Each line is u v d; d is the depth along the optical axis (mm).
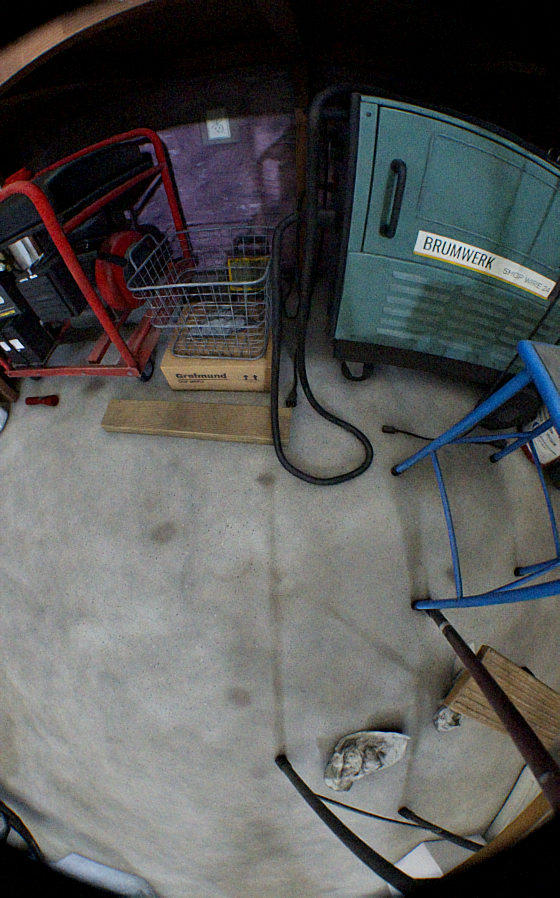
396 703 418
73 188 338
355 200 303
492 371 543
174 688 471
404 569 556
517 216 220
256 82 354
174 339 747
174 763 371
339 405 745
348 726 406
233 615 546
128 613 552
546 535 525
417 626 495
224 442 723
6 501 691
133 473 704
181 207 788
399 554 572
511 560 520
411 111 153
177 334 755
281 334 852
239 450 710
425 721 380
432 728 366
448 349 520
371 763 324
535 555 510
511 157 144
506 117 213
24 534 642
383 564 567
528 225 222
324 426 722
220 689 470
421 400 736
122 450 735
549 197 160
